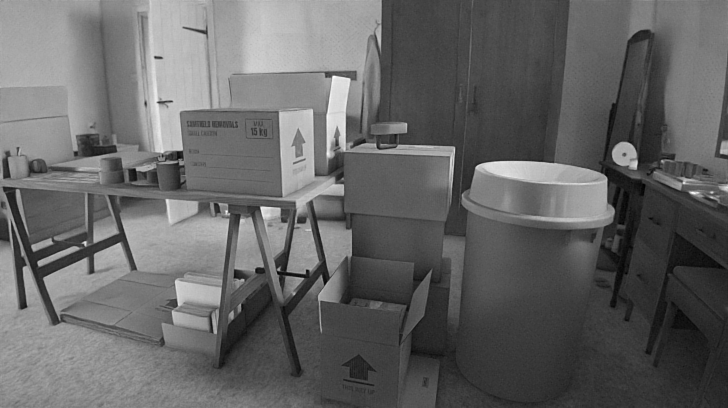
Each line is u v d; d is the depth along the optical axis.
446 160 1.511
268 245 1.515
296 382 1.574
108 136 4.319
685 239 1.494
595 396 1.446
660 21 2.635
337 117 1.767
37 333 1.841
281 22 3.528
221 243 3.075
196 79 3.678
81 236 2.381
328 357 1.397
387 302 1.697
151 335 1.793
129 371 1.611
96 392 1.476
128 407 1.411
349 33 3.393
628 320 1.942
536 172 1.567
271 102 1.652
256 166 1.319
